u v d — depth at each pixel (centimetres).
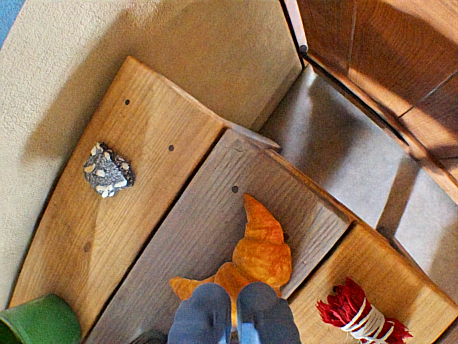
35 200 38.5
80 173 36.5
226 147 30.7
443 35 26.2
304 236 28.4
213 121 31.1
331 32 56.8
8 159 30.5
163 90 32.8
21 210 37.0
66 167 37.4
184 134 32.1
